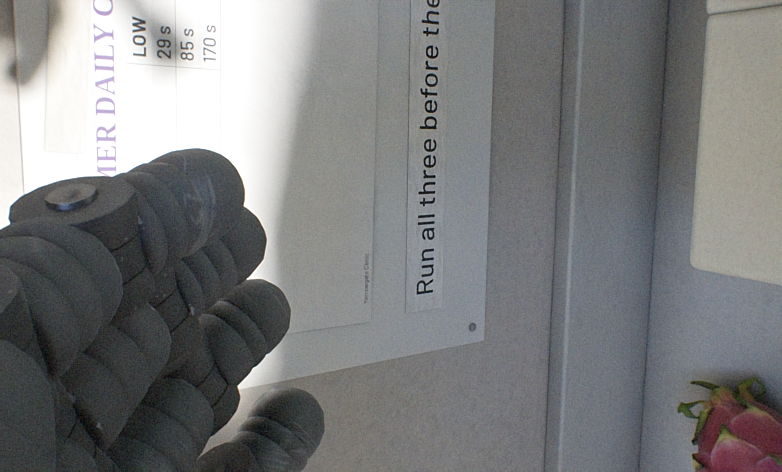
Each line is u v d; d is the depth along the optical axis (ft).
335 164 1.392
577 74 1.686
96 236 0.197
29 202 0.205
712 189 1.246
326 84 1.360
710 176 1.248
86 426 0.226
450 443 1.676
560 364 1.790
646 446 1.984
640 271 1.899
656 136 1.868
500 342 1.727
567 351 1.778
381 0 1.409
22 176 1.106
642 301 1.920
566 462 1.826
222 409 0.324
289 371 1.396
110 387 0.234
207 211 0.231
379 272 1.485
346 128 1.395
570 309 1.764
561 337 1.781
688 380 1.860
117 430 0.239
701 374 1.828
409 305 1.537
